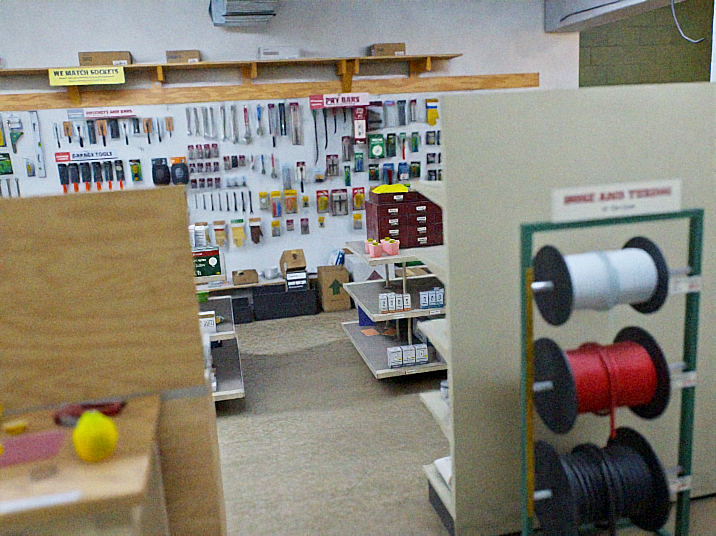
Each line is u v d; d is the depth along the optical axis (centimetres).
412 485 313.0
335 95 638.9
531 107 236.7
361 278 621.3
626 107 245.1
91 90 613.4
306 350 515.3
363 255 443.8
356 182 680.6
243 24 608.5
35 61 598.6
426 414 389.0
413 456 340.4
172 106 627.1
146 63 619.6
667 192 220.9
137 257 201.6
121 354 206.0
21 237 193.2
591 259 218.0
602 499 226.9
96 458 164.7
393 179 679.4
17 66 596.1
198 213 651.0
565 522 226.3
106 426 164.8
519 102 235.4
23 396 201.8
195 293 207.6
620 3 569.9
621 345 231.0
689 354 236.4
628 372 221.7
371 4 655.4
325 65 656.5
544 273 223.5
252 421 392.9
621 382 220.9
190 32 623.1
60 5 594.7
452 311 244.8
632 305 233.9
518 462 263.6
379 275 625.1
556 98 238.2
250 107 643.2
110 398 207.7
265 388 442.9
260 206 658.7
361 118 651.7
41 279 196.6
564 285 211.0
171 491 217.9
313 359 494.0
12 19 588.3
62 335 201.0
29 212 192.4
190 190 645.2
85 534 153.6
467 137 233.5
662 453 278.8
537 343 233.8
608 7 587.2
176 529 220.8
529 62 703.2
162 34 618.0
